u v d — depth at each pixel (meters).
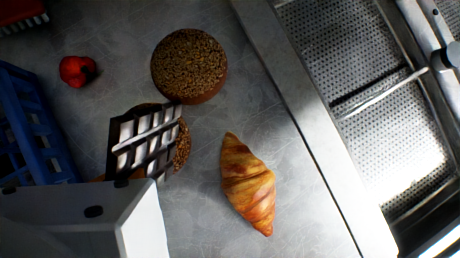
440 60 0.499
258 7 0.433
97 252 0.087
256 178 0.373
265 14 0.433
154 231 0.118
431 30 0.530
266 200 0.376
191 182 0.403
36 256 0.064
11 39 0.399
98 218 0.091
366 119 0.537
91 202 0.105
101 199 0.108
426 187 0.536
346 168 0.424
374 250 0.417
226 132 0.412
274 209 0.390
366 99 0.540
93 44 0.408
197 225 0.399
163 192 0.399
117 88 0.406
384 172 0.531
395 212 0.527
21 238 0.066
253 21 0.431
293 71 0.429
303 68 0.431
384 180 0.530
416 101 0.548
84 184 0.127
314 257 0.407
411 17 0.528
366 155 0.531
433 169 0.540
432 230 0.470
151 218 0.117
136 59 0.411
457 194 0.524
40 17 0.405
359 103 0.538
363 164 0.529
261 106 0.419
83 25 0.409
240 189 0.368
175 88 0.361
